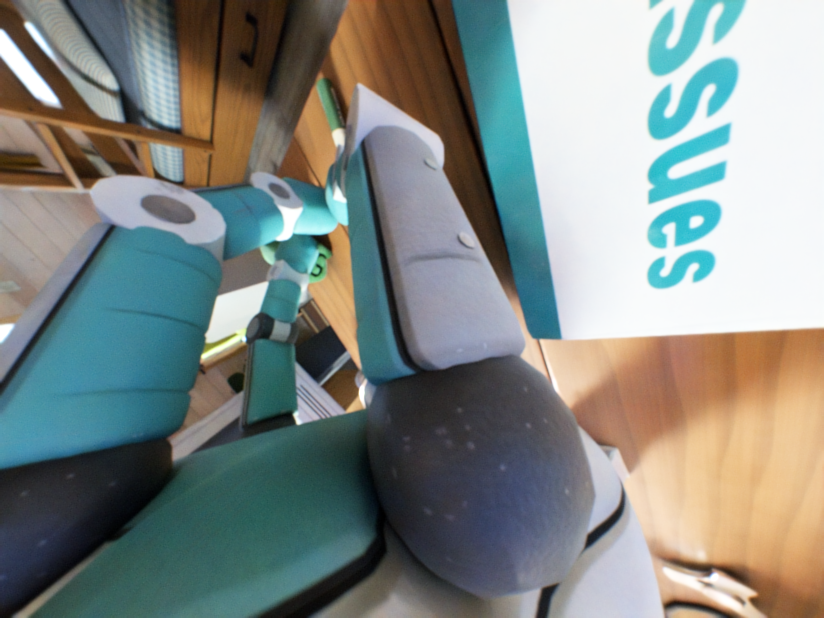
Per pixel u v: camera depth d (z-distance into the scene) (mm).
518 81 64
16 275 1432
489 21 61
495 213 141
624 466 184
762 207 53
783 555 155
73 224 1667
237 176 1425
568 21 54
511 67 63
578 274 81
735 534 166
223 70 867
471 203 145
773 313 61
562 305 89
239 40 808
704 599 219
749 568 175
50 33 791
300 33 848
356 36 132
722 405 129
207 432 363
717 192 56
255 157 1359
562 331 95
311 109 172
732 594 185
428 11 110
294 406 75
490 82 67
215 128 1065
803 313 58
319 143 184
